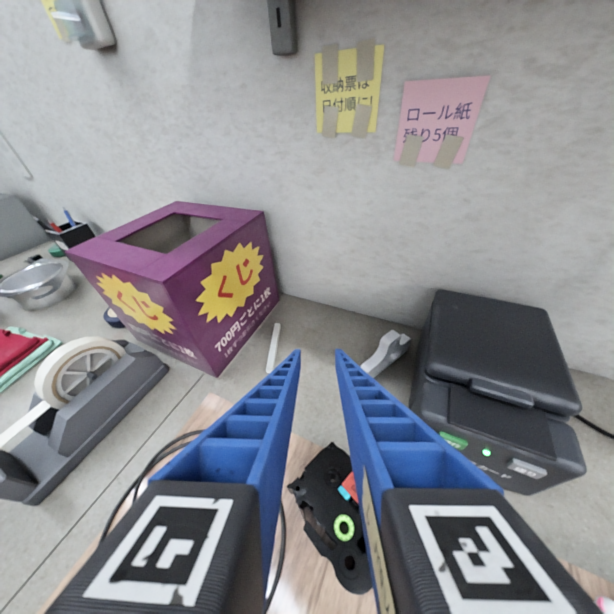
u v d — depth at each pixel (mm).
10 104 538
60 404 295
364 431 64
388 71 244
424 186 296
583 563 212
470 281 345
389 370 377
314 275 467
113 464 299
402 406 78
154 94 371
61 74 423
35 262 687
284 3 233
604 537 223
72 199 686
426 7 208
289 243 444
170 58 327
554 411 217
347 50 247
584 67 192
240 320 400
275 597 209
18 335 472
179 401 359
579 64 192
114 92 400
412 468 57
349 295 461
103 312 526
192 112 364
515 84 214
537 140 230
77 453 295
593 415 306
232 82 314
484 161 256
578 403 208
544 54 197
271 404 83
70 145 537
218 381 381
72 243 659
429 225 322
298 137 322
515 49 202
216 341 357
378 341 421
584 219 250
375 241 370
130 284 294
